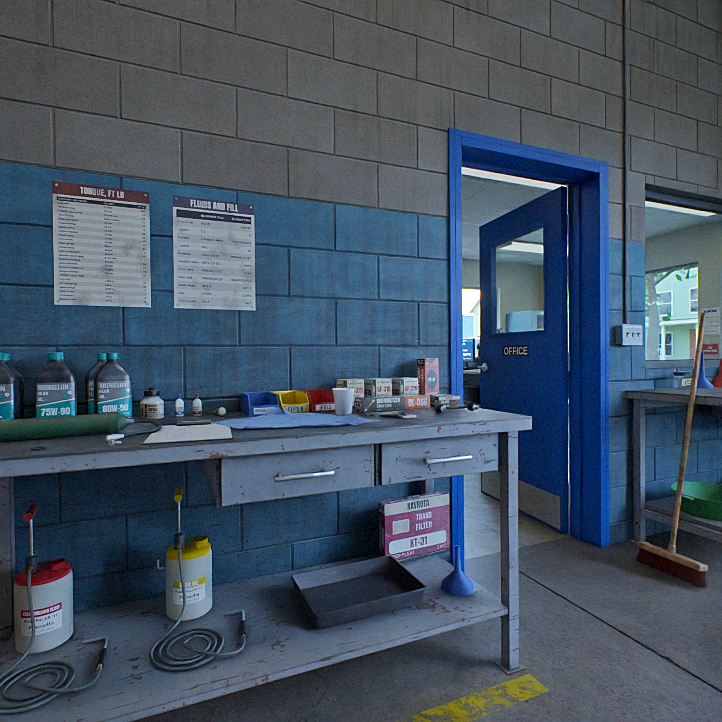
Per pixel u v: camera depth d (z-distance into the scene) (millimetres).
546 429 2945
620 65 2679
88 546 1646
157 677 1277
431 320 2194
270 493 1292
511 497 1610
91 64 1638
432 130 2189
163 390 1738
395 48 2109
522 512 3189
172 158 1745
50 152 1593
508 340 3316
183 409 1700
